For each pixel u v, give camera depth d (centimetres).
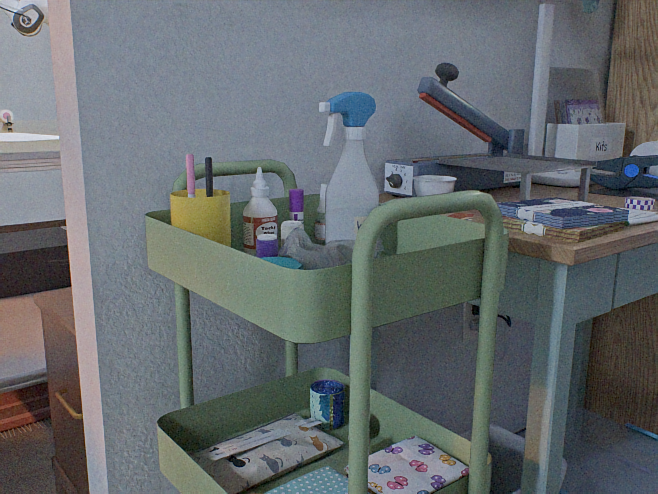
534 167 106.3
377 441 104.3
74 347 126.8
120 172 92.3
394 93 121.5
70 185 94.5
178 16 93.2
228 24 98.2
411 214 63.9
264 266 64.2
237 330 109.7
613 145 152.5
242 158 104.1
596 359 175.6
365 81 116.7
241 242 99.9
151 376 101.4
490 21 134.1
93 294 93.2
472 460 80.4
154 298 99.2
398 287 67.9
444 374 146.8
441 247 70.9
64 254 240.1
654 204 112.1
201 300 104.3
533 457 91.1
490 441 133.7
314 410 107.3
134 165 93.3
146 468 103.9
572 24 151.7
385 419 104.5
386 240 98.5
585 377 171.8
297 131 109.6
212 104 99.1
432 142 130.2
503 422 165.4
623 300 96.5
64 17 86.5
